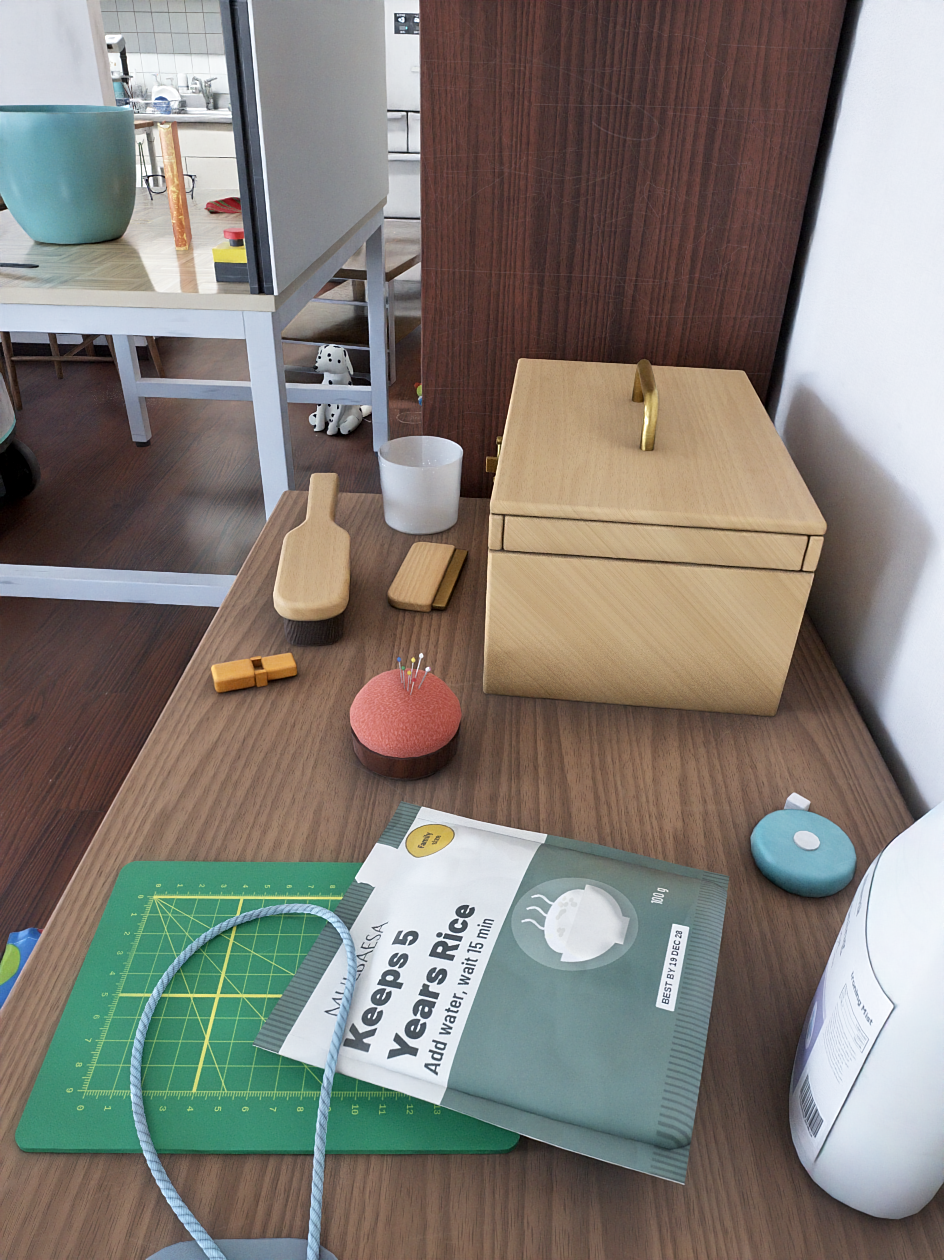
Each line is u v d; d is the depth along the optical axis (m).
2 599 2.113
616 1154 0.286
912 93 0.517
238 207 2.184
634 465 0.507
